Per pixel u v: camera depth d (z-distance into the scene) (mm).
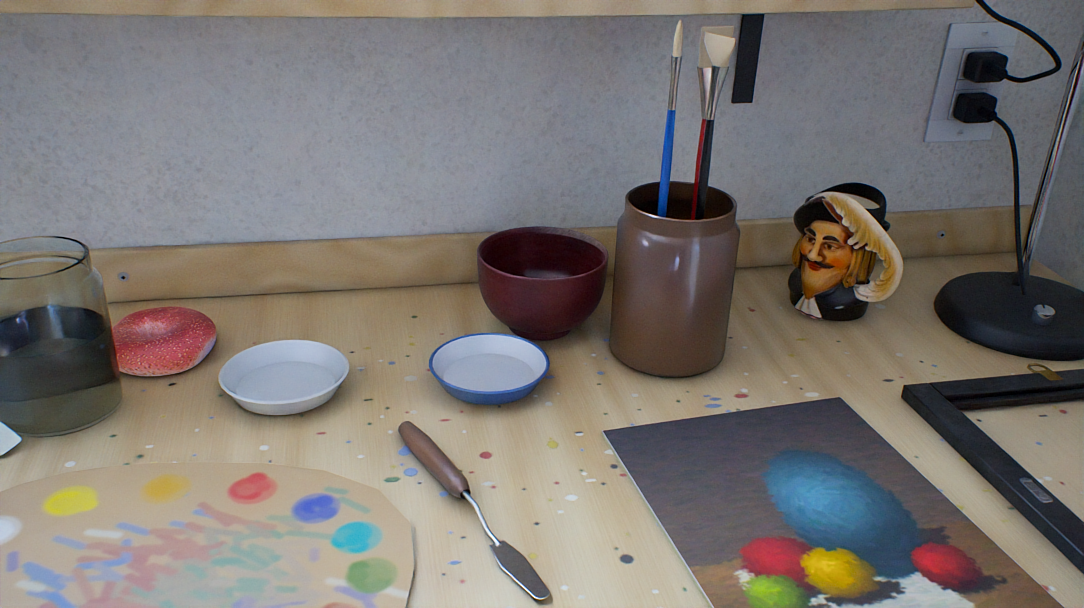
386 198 972
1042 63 1041
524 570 647
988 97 1015
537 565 656
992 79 1003
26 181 905
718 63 773
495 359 874
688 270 816
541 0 782
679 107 987
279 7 750
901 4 840
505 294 872
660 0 800
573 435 785
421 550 665
